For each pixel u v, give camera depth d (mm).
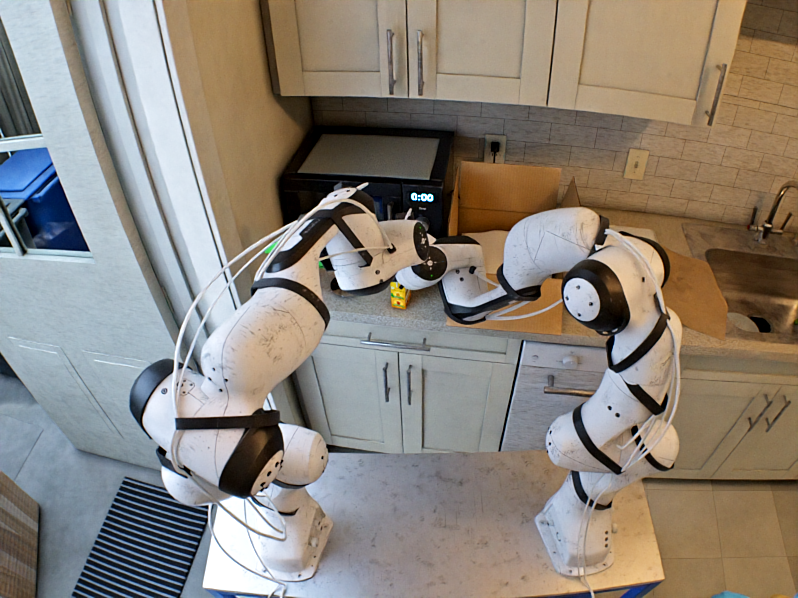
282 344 635
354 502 1198
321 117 1744
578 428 878
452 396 1694
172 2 837
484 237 1590
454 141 1724
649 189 1699
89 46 874
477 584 1039
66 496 1930
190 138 1000
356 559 1092
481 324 1312
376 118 1715
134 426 1792
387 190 1441
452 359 1557
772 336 1306
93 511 1889
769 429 1485
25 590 1530
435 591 1031
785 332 1560
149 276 1254
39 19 787
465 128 1685
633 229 1680
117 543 1787
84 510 1889
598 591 1022
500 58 1218
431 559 1088
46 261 1248
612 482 932
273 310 652
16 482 1955
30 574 1599
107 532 1815
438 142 1591
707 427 1603
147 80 915
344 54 1278
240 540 1122
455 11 1158
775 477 1755
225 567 1070
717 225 1706
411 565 1079
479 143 1713
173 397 592
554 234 835
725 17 1010
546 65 1200
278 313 652
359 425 1912
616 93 1209
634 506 1146
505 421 1800
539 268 895
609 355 831
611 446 860
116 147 1035
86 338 1459
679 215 1740
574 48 1156
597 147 1638
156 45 862
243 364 593
